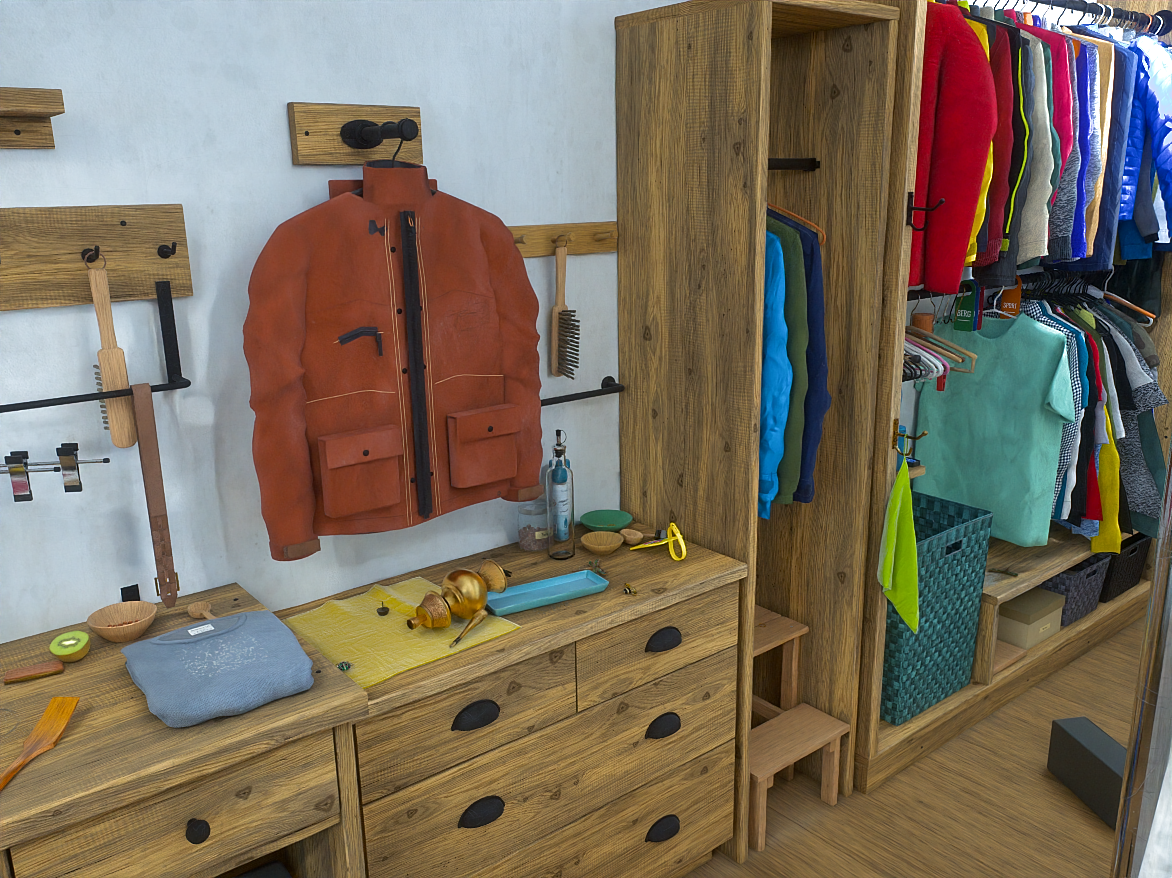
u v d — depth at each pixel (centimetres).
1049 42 263.6
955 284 234.6
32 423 163.8
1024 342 297.4
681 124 211.9
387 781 168.3
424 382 187.4
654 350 231.5
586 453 242.4
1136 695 60.1
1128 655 341.1
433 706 171.4
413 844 174.4
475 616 184.7
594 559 221.0
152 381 174.6
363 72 188.1
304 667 148.0
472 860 184.0
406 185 179.2
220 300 179.3
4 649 164.4
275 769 144.3
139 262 167.2
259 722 140.5
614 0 221.7
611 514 244.6
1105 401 309.6
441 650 178.2
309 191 185.9
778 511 266.4
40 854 125.4
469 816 179.9
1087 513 318.9
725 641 219.1
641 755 208.6
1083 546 331.7
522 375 201.9
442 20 196.3
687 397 225.5
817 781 272.5
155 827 134.4
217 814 139.8
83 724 140.8
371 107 187.1
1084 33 288.3
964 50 225.1
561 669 189.0
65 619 173.0
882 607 252.8
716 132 204.5
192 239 174.2
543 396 230.5
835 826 253.4
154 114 166.5
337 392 178.8
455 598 184.6
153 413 164.1
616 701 200.5
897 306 231.8
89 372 167.8
